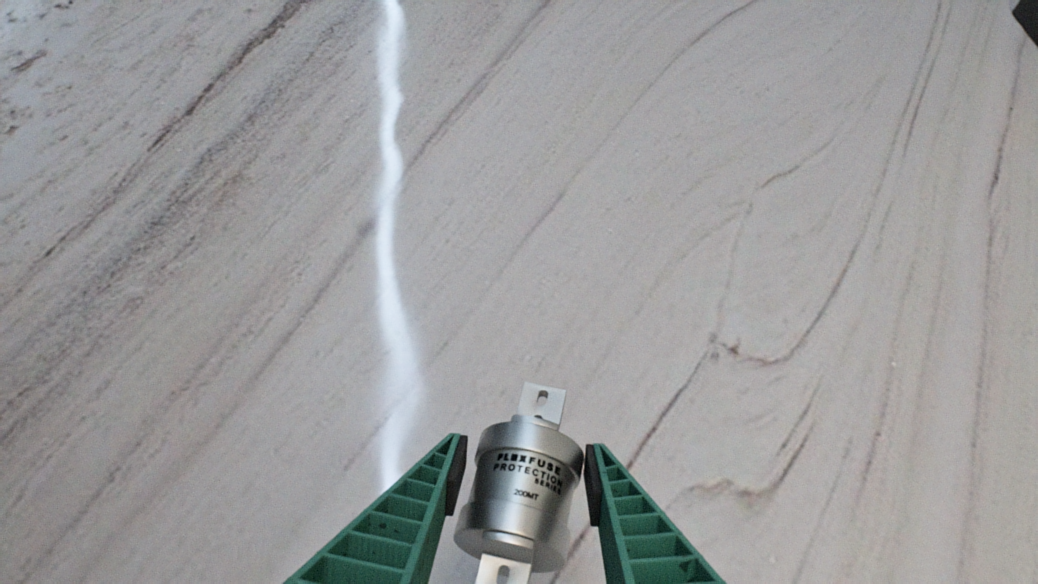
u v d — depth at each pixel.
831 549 0.290
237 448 0.293
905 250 0.378
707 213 0.381
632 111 0.419
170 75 0.405
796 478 0.305
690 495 0.297
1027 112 0.446
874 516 0.299
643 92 0.429
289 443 0.296
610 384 0.322
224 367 0.312
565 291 0.347
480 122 0.404
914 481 0.308
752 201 0.388
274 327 0.324
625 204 0.380
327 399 0.307
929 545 0.294
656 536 0.149
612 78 0.433
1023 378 0.341
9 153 0.366
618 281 0.353
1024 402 0.334
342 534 0.140
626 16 0.467
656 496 0.296
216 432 0.296
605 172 0.391
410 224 0.362
